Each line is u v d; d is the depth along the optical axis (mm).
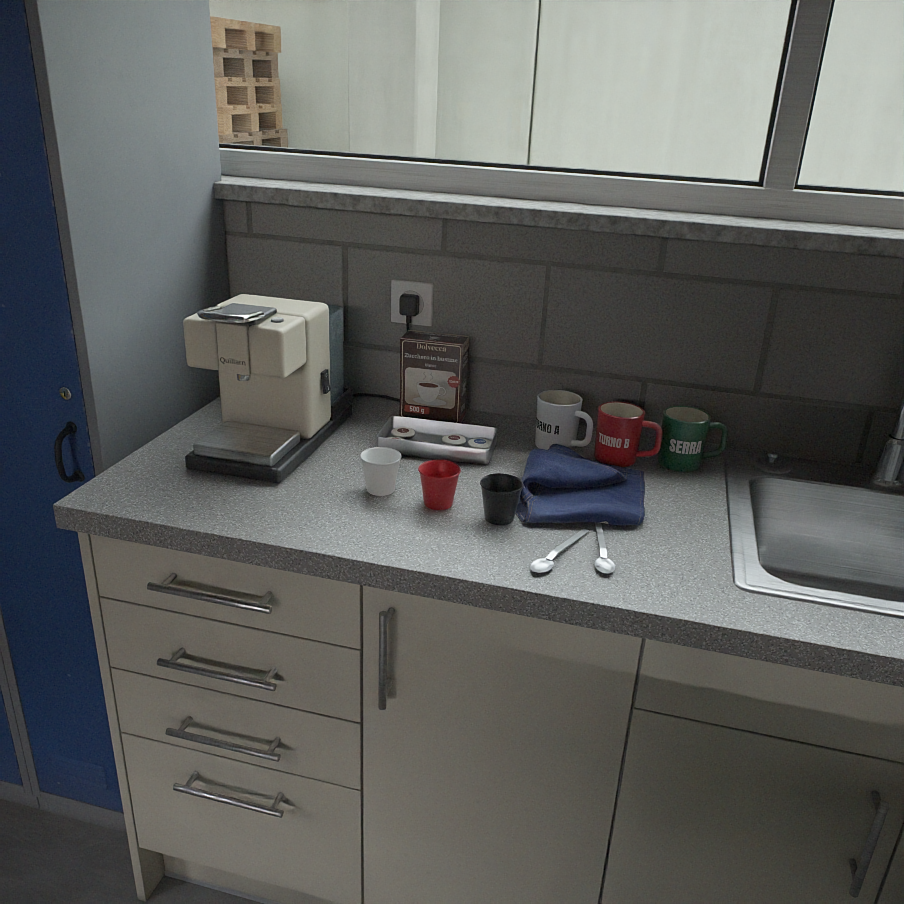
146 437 1498
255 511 1246
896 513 1403
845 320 1434
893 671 996
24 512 1478
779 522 1459
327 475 1367
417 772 1315
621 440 1418
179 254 1516
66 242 1242
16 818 1804
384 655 1184
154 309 1466
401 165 1610
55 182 1208
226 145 1714
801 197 1454
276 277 1675
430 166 1596
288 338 1279
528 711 1211
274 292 1690
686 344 1520
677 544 1211
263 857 1493
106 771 1702
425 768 1307
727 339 1498
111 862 1716
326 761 1357
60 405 1364
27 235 1254
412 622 1202
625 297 1516
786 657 1025
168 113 1424
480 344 1621
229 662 1326
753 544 1216
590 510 1242
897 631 1038
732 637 1034
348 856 1434
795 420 1523
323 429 1478
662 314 1511
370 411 1633
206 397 1681
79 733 1677
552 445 1457
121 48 1285
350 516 1244
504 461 1447
